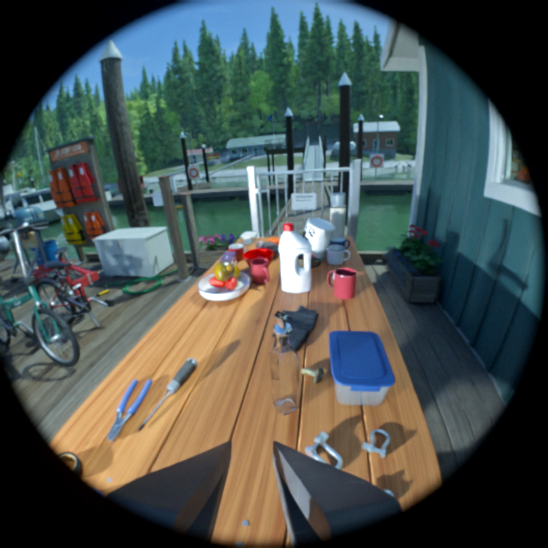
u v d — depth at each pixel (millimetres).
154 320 2224
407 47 2208
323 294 962
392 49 2290
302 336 711
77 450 421
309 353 672
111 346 1893
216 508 81
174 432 477
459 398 1230
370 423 466
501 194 1243
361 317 805
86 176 3055
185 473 71
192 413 519
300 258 1205
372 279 2666
